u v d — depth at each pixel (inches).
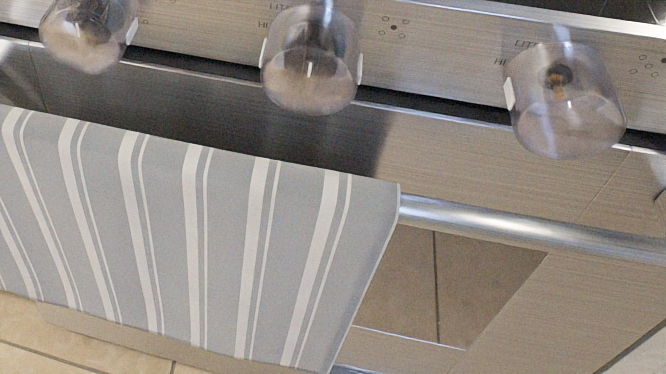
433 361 26.27
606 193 16.30
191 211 17.87
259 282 19.44
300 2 15.39
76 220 20.03
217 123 18.83
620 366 24.06
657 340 22.02
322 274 18.13
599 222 17.17
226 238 18.25
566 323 21.35
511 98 14.00
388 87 16.51
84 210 19.36
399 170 17.99
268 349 23.22
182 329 24.53
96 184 18.10
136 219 19.08
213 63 17.99
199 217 17.97
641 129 15.07
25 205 20.75
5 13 18.85
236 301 20.86
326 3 15.17
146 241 19.98
